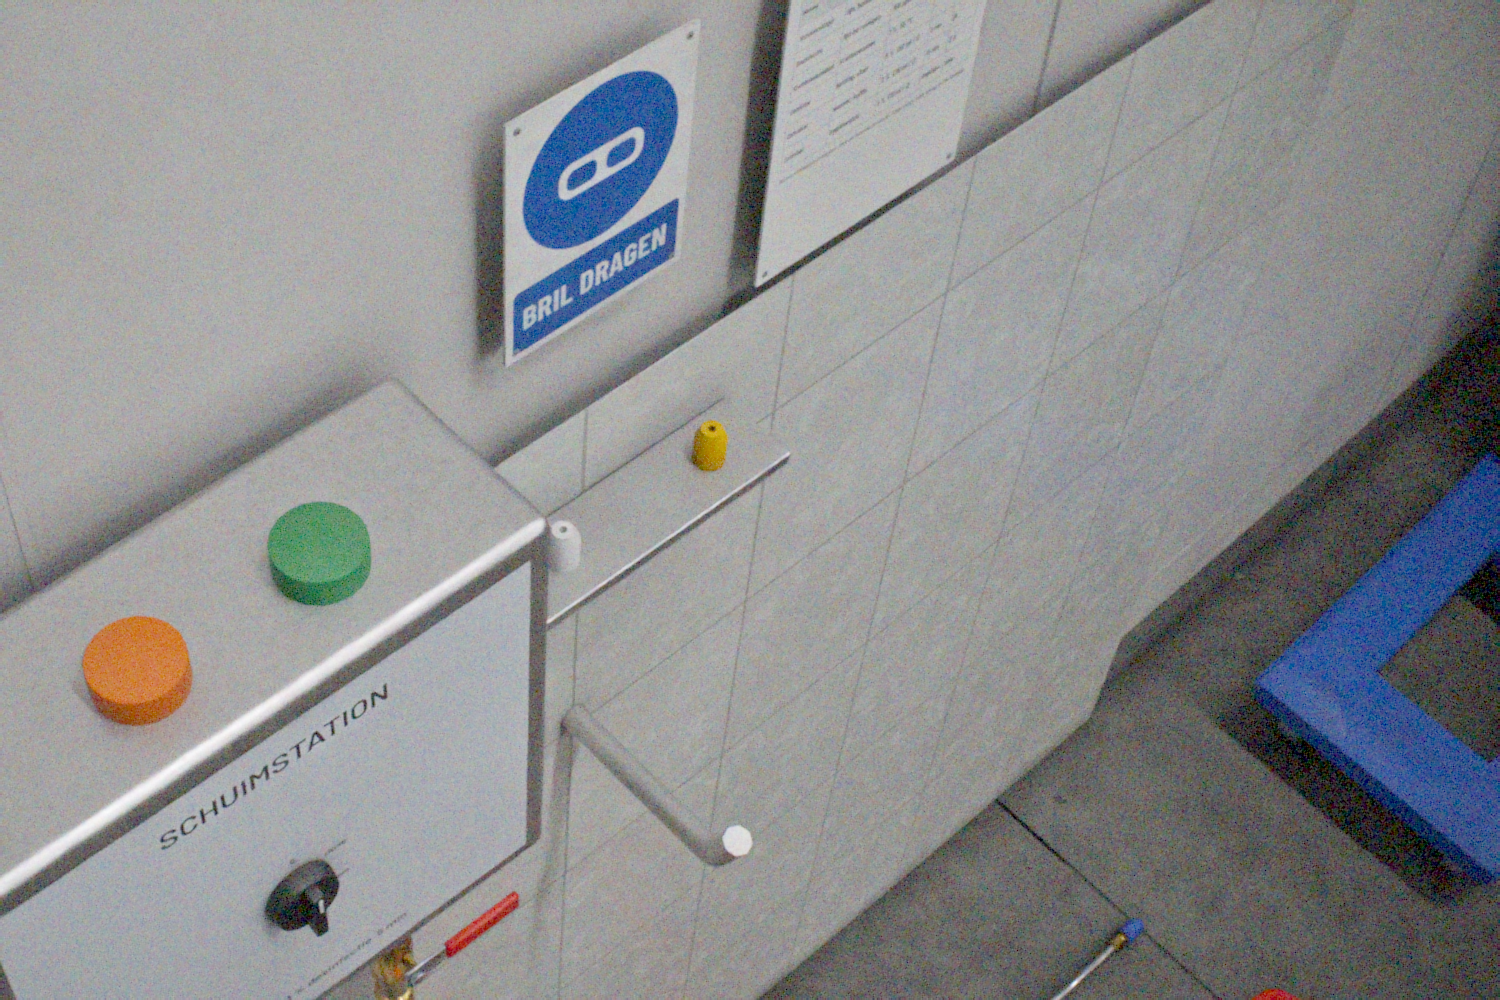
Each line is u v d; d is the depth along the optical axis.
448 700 1.238
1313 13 1.920
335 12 1.076
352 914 1.332
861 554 1.967
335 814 1.231
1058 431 2.130
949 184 1.619
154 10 0.990
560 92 1.248
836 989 2.694
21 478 1.133
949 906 2.769
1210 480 2.716
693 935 2.336
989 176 1.659
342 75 1.109
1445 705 2.968
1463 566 2.933
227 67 1.048
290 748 1.147
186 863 1.148
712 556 1.744
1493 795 2.694
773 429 1.674
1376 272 2.673
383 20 1.104
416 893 1.378
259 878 1.217
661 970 2.338
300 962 1.324
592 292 1.359
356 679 1.150
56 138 0.998
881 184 1.535
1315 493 3.170
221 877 1.185
